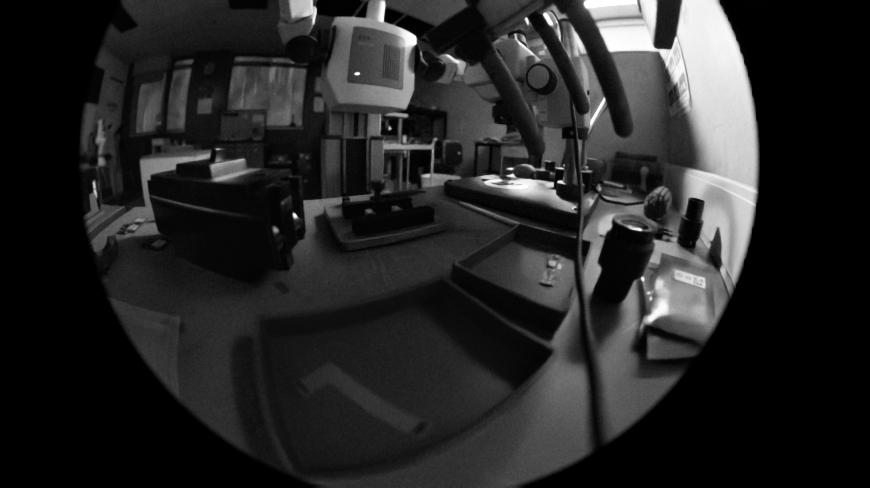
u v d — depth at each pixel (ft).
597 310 0.262
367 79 1.942
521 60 1.026
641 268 0.221
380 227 0.653
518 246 0.616
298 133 11.729
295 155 11.752
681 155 0.838
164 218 0.265
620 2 3.469
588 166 1.157
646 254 0.219
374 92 2.002
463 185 1.265
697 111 0.464
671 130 1.132
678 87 0.755
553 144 2.727
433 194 1.347
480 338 0.271
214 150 0.369
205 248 0.305
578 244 0.345
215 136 8.432
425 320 0.325
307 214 0.852
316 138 12.471
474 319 0.310
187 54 6.199
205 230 0.302
